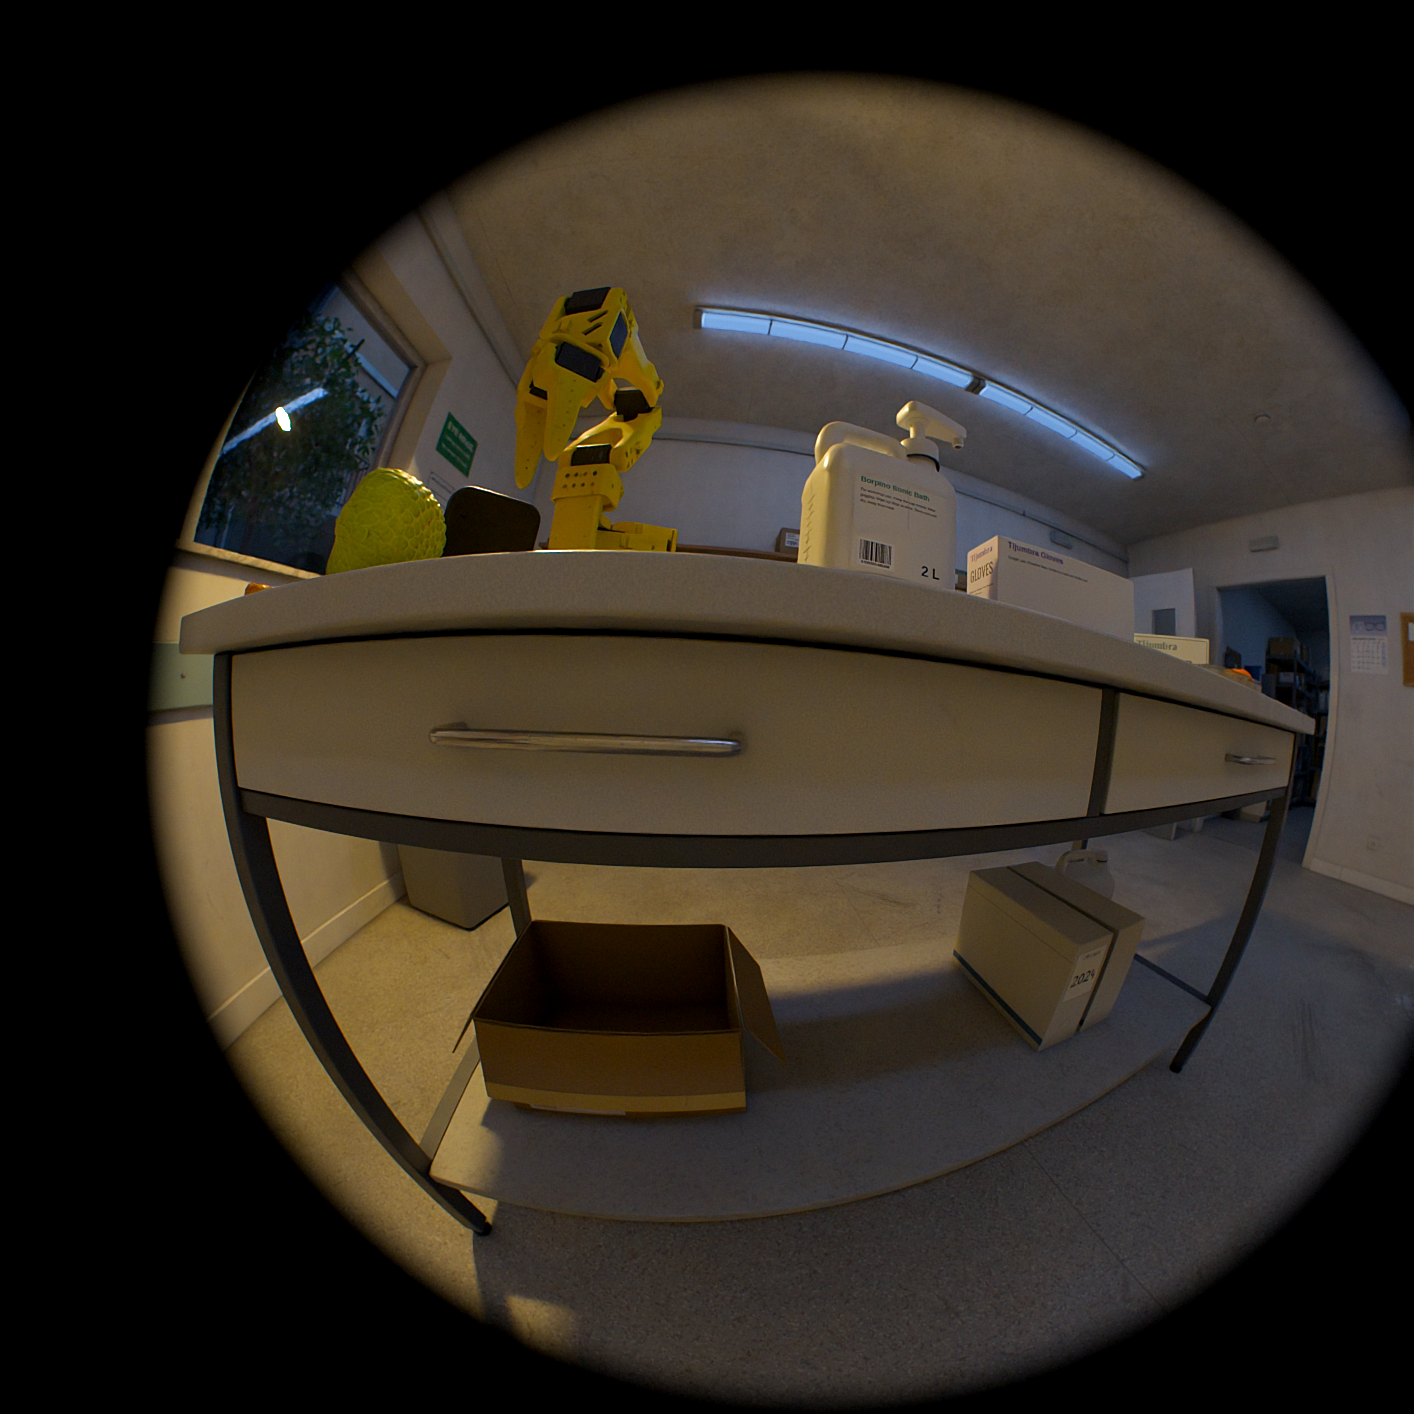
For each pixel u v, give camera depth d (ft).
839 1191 1.064
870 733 0.762
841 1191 1.064
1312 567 4.601
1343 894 3.481
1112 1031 1.866
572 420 0.523
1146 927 4.208
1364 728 3.765
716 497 7.335
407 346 1.875
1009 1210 1.195
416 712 0.535
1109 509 8.559
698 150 1.167
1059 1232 0.954
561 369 0.483
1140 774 1.005
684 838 0.709
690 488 7.172
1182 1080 1.762
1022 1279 0.724
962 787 0.831
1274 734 1.388
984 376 5.083
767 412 6.842
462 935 3.124
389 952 2.391
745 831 0.725
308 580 0.338
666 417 6.762
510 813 0.609
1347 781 4.161
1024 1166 1.486
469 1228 0.581
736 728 0.699
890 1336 0.526
